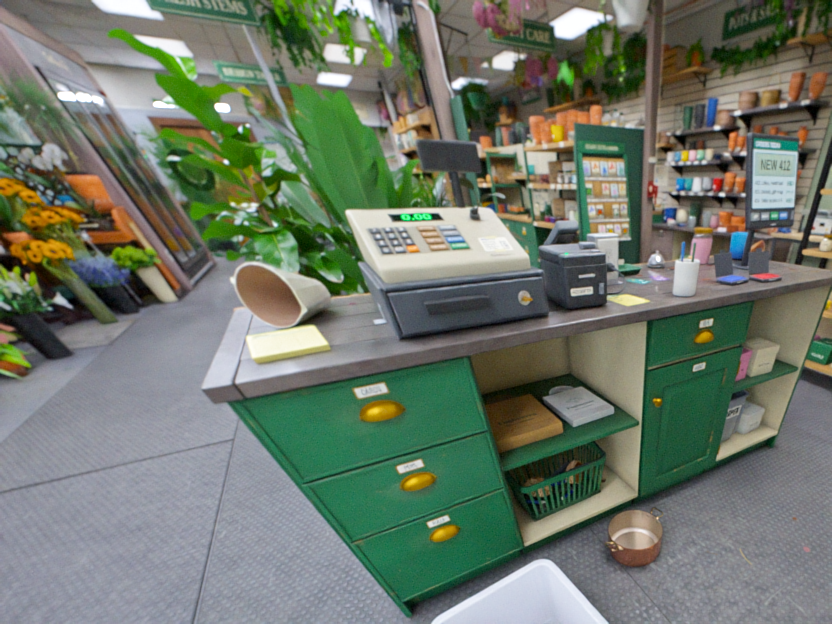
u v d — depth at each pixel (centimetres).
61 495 182.1
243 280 86.1
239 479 193.5
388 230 85.1
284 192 221.3
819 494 187.0
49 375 294.5
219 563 151.0
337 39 526.5
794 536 164.5
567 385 166.9
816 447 220.5
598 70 583.6
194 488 186.8
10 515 171.0
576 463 165.8
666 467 165.9
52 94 375.3
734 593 141.4
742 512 176.4
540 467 183.3
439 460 101.4
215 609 134.8
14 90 368.9
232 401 71.6
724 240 513.8
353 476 91.0
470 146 94.4
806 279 143.1
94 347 344.2
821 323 294.1
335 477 88.5
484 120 931.8
